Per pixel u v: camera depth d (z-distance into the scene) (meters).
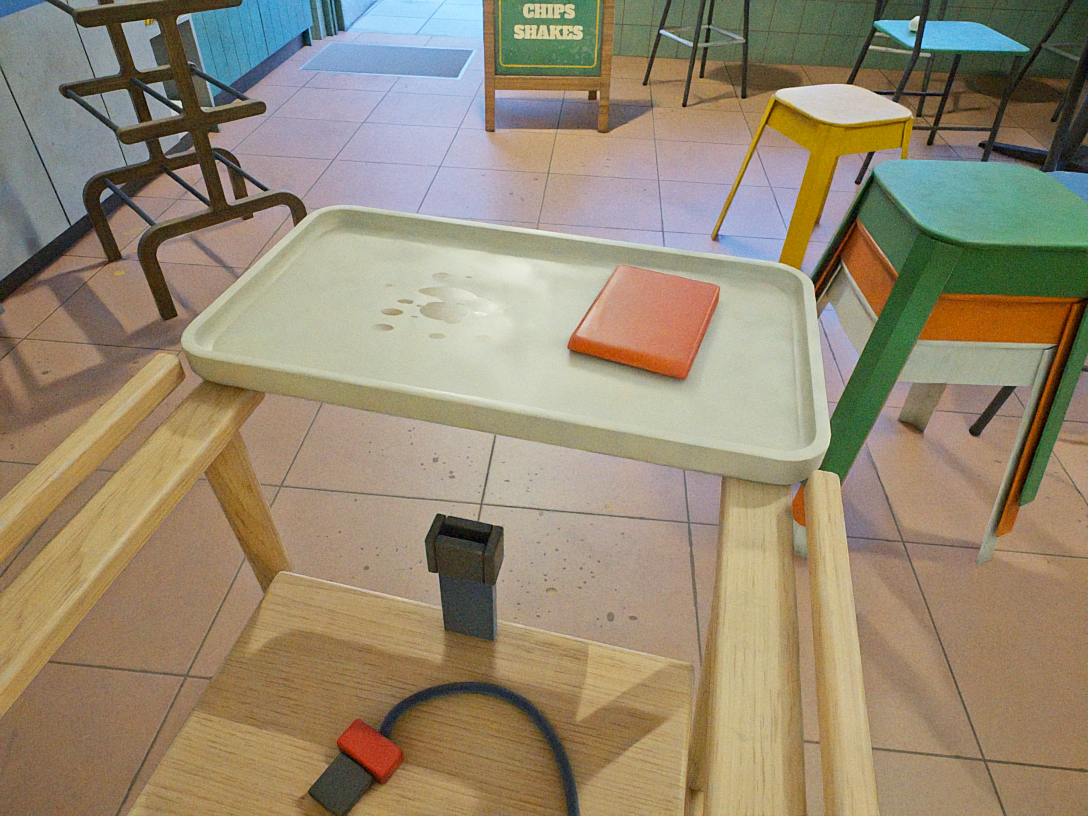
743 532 0.388
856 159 2.740
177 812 0.440
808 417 0.435
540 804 0.448
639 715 0.493
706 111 3.119
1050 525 1.363
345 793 0.440
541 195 2.426
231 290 0.511
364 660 0.519
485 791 0.453
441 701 0.497
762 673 0.326
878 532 1.340
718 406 0.447
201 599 1.194
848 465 1.142
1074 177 1.505
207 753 0.467
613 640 1.155
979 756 1.028
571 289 0.548
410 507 1.358
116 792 0.964
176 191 2.381
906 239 1.011
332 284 0.545
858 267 1.154
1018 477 1.164
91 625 1.153
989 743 1.043
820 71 3.624
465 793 0.452
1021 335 1.030
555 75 2.781
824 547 0.352
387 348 0.484
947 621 1.197
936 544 1.321
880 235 1.081
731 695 0.317
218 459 0.468
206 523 1.317
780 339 0.504
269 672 0.510
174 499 0.409
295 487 1.390
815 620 0.333
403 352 0.481
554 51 2.740
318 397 0.451
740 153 2.758
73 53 1.956
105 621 1.159
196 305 1.865
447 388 0.454
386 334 0.497
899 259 1.023
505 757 0.469
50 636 0.337
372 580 1.231
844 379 1.693
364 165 2.583
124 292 1.904
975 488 1.432
